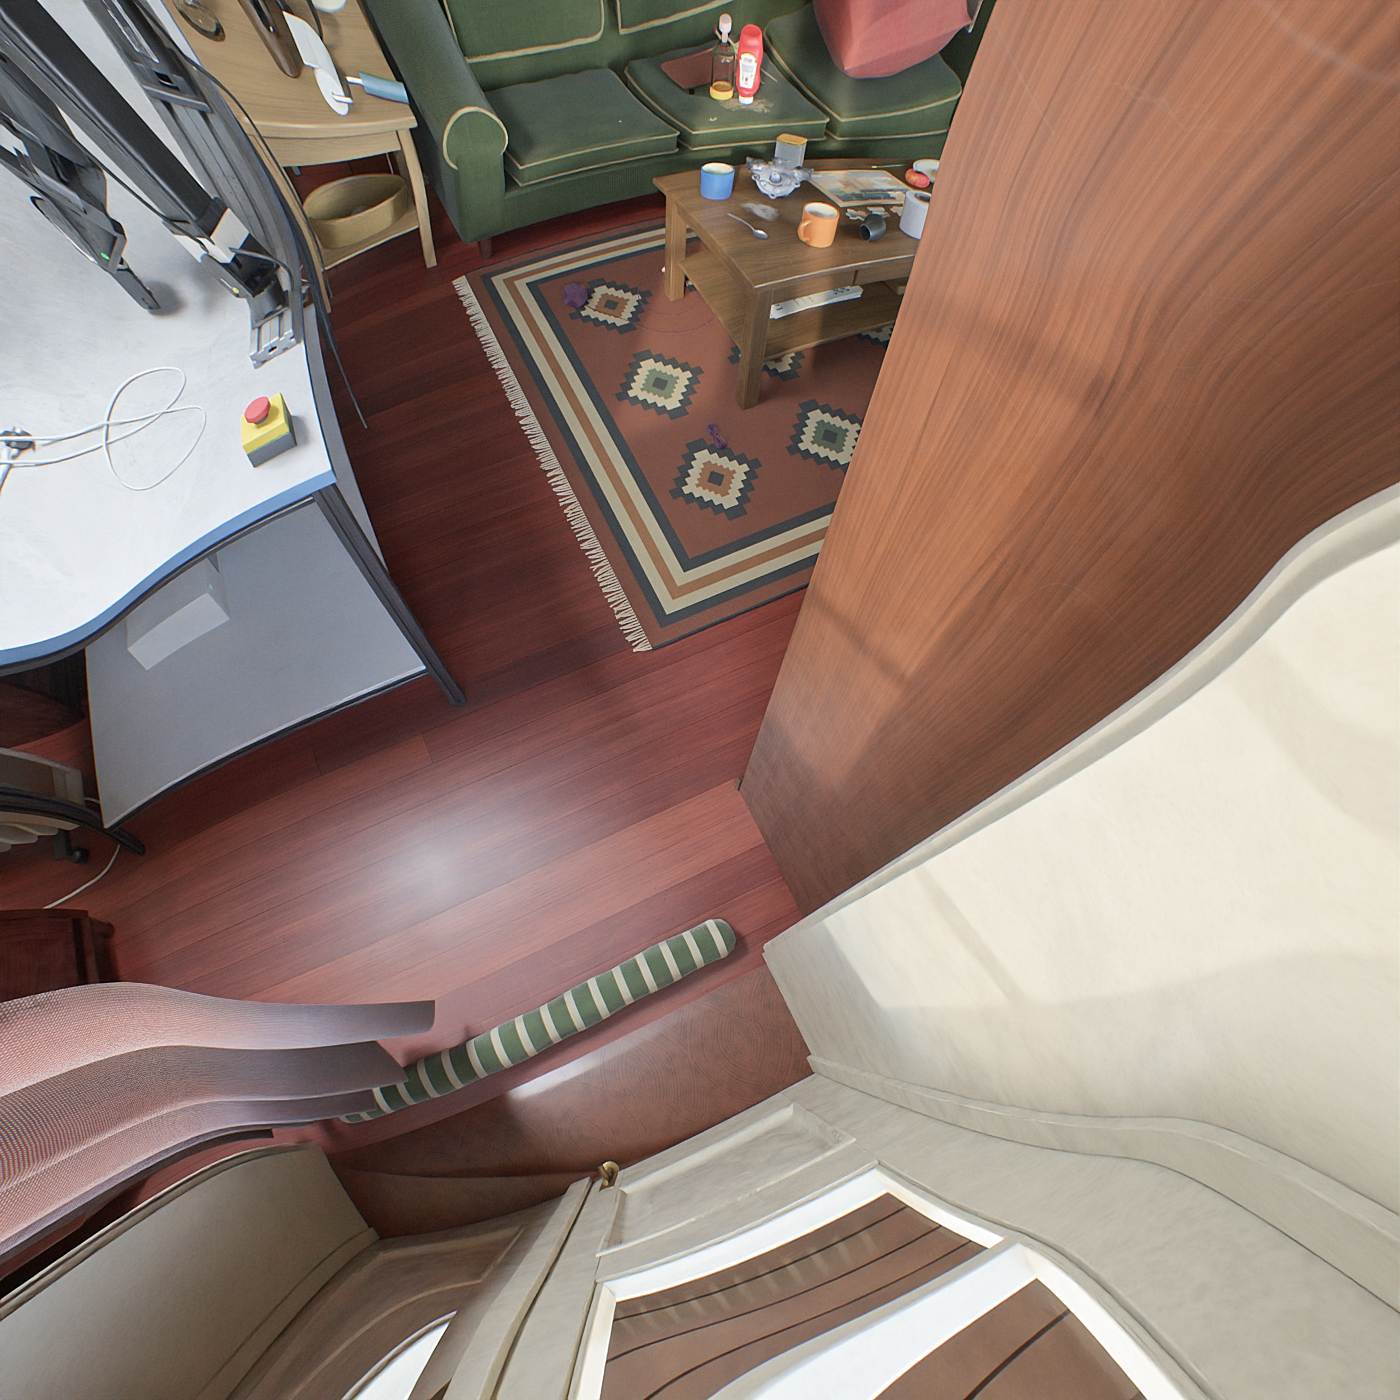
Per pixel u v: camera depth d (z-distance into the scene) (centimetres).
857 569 71.7
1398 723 17.5
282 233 112.7
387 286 214.4
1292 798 21.7
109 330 103.0
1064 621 48.1
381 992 146.5
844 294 195.3
